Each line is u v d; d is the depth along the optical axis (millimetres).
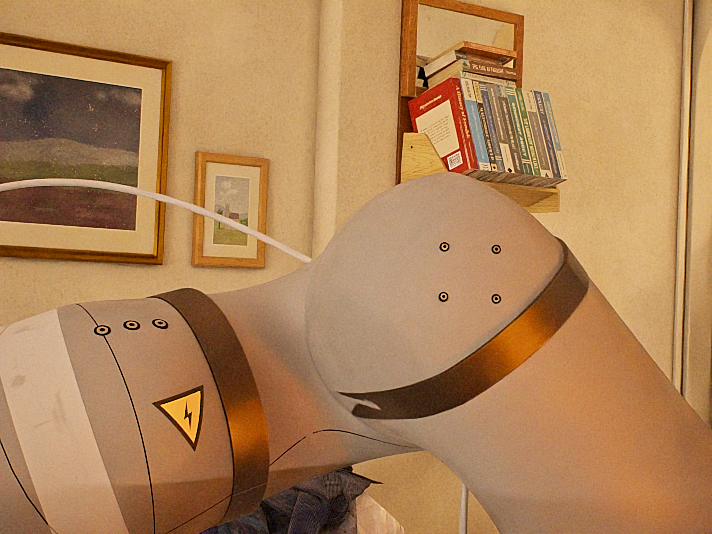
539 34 3919
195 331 715
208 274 3300
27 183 884
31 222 2987
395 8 3565
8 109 2949
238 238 3341
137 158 3155
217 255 3302
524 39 3879
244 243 3353
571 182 4015
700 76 4368
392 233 672
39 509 663
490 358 646
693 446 691
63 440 663
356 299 671
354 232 694
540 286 657
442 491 3696
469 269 652
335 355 708
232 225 886
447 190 683
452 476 3719
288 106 3448
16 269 2979
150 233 3180
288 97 3447
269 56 3408
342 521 3012
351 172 3477
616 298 4153
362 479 3170
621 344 675
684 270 4367
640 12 4209
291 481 763
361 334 677
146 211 3172
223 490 712
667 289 4312
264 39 3397
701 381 4398
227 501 722
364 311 669
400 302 656
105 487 668
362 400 711
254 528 2850
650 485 672
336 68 3456
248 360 736
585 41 4047
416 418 680
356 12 3481
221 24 3315
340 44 3451
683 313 4366
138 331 697
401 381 670
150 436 672
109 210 3110
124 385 673
